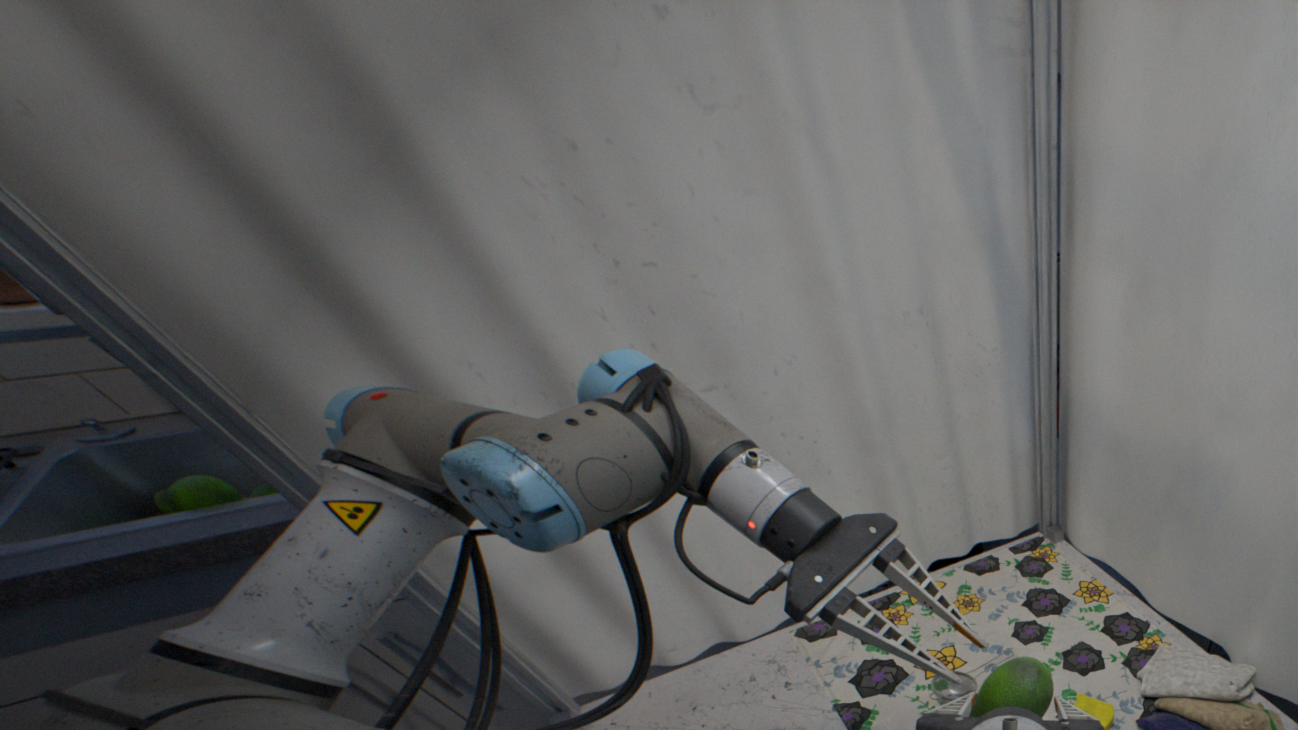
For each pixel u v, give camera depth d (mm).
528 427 309
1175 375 758
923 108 656
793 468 803
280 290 471
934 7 602
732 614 876
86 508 898
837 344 741
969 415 944
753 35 532
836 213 657
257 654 286
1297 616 776
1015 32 667
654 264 589
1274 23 487
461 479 293
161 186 412
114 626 807
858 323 737
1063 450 1062
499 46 459
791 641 925
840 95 604
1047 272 823
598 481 326
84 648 803
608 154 524
